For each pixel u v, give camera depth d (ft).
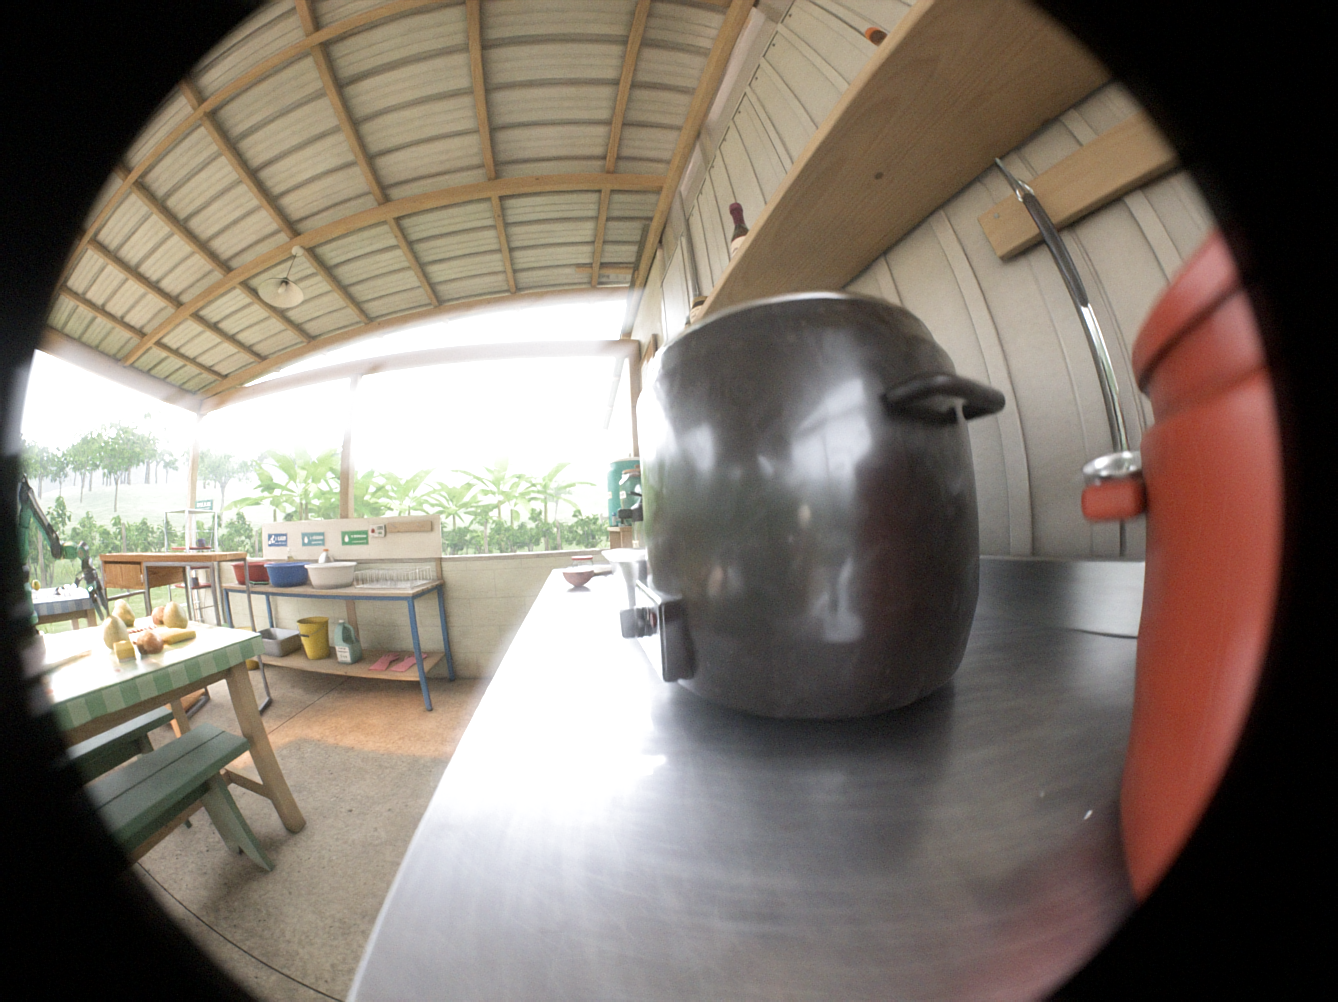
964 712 0.562
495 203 4.990
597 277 8.176
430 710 5.479
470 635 7.370
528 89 2.827
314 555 6.500
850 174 0.992
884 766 0.492
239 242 2.719
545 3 1.361
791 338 0.643
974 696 0.606
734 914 0.256
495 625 7.514
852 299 0.645
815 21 0.911
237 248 2.796
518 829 0.426
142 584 1.869
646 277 7.395
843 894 0.246
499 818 0.447
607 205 5.713
